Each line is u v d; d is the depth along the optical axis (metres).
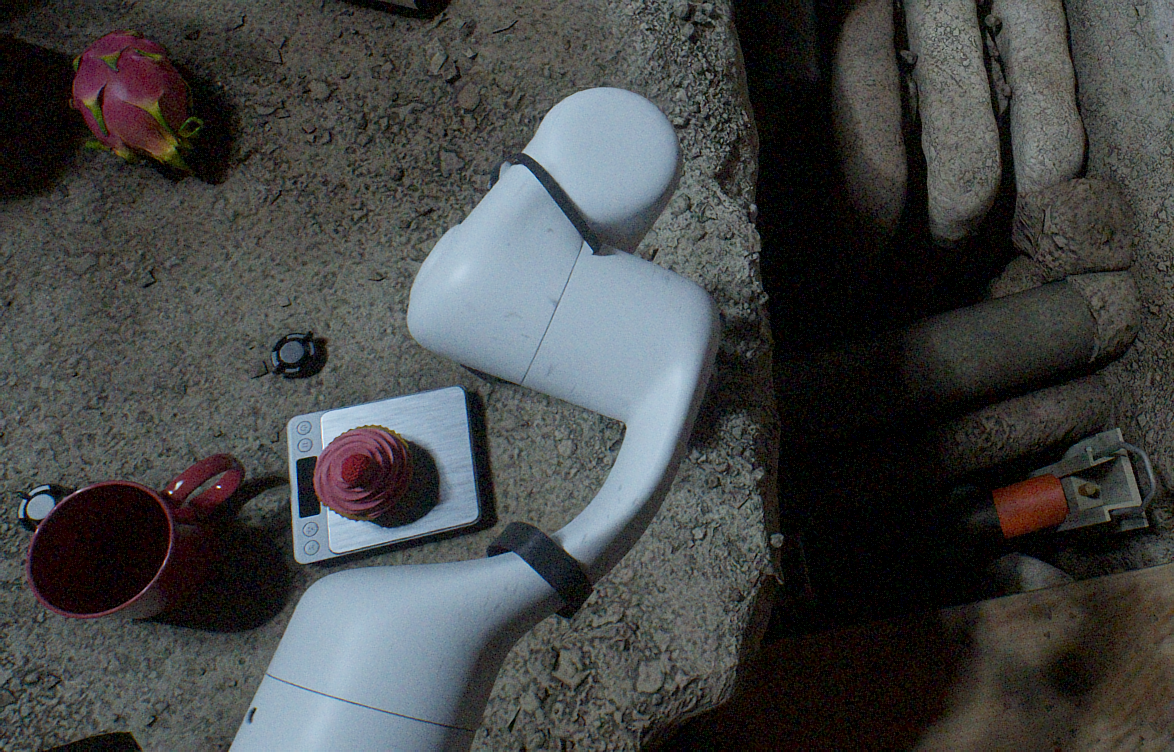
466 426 0.788
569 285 0.474
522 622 0.422
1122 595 1.370
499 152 0.891
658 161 0.523
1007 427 1.508
